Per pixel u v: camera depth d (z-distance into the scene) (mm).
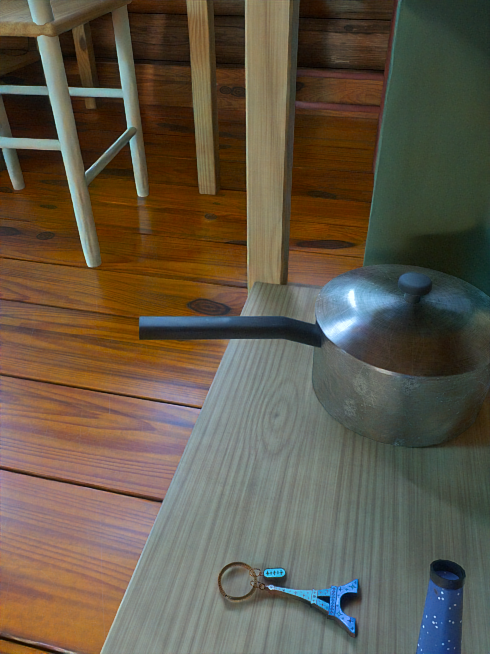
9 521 668
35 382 863
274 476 500
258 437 537
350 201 1383
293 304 716
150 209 1356
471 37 627
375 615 401
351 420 530
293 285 788
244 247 1200
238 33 1878
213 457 518
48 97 2074
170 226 1282
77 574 614
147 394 840
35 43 2060
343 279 575
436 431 511
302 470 505
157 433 778
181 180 1498
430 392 477
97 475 721
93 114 1985
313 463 511
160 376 872
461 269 800
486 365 474
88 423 794
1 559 629
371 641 387
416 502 477
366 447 526
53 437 773
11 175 1432
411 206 761
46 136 1797
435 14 622
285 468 507
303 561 435
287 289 744
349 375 502
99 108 2044
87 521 667
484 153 698
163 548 445
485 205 736
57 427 788
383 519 464
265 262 740
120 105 2073
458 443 529
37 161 1619
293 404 572
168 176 1521
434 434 513
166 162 1605
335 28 1809
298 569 430
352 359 488
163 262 1152
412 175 735
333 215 1321
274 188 674
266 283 756
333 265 1137
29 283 1092
